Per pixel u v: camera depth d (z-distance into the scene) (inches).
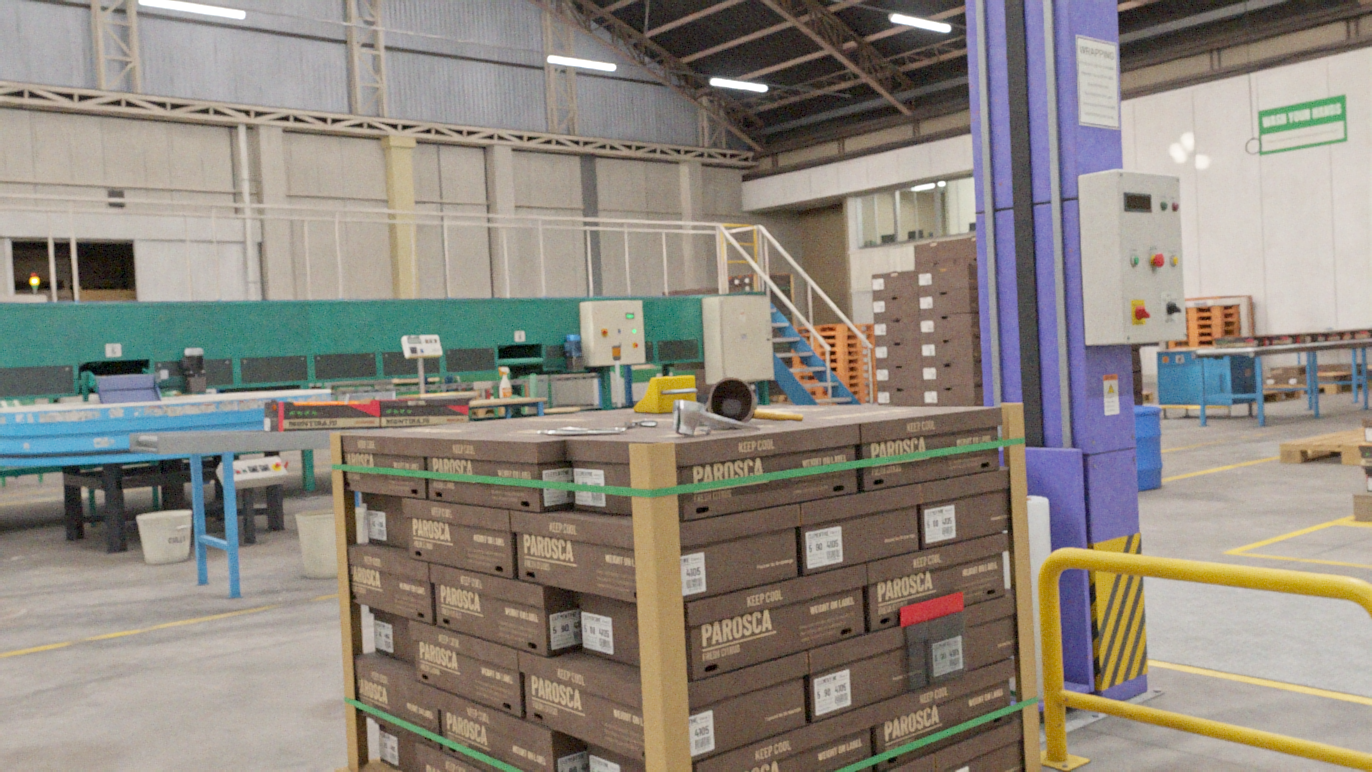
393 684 100.72
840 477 83.51
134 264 898.31
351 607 108.05
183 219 916.05
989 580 93.86
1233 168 887.60
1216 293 901.68
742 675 77.01
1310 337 527.02
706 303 505.76
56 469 351.37
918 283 470.79
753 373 511.09
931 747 89.05
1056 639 115.89
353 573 105.99
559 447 83.33
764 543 78.80
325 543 242.38
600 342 464.61
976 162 139.99
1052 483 132.70
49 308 351.03
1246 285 884.65
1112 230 127.44
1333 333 545.63
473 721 90.61
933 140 1093.52
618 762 81.13
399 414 252.91
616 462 79.12
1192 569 104.65
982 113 138.33
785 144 1236.31
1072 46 130.19
